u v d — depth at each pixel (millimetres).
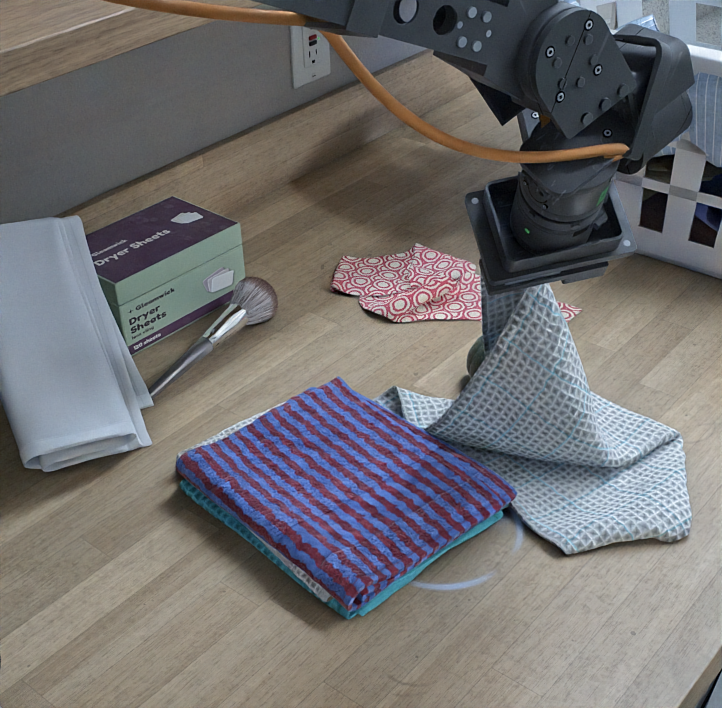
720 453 958
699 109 1087
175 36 1232
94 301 1017
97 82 1170
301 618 815
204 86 1292
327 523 845
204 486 890
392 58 1549
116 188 1233
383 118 1553
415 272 1208
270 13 561
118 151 1225
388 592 826
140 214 1187
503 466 949
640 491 901
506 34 605
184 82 1266
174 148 1288
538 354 862
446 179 1438
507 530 887
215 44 1282
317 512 857
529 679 762
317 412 966
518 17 604
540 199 701
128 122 1222
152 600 835
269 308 1136
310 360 1098
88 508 924
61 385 949
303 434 940
